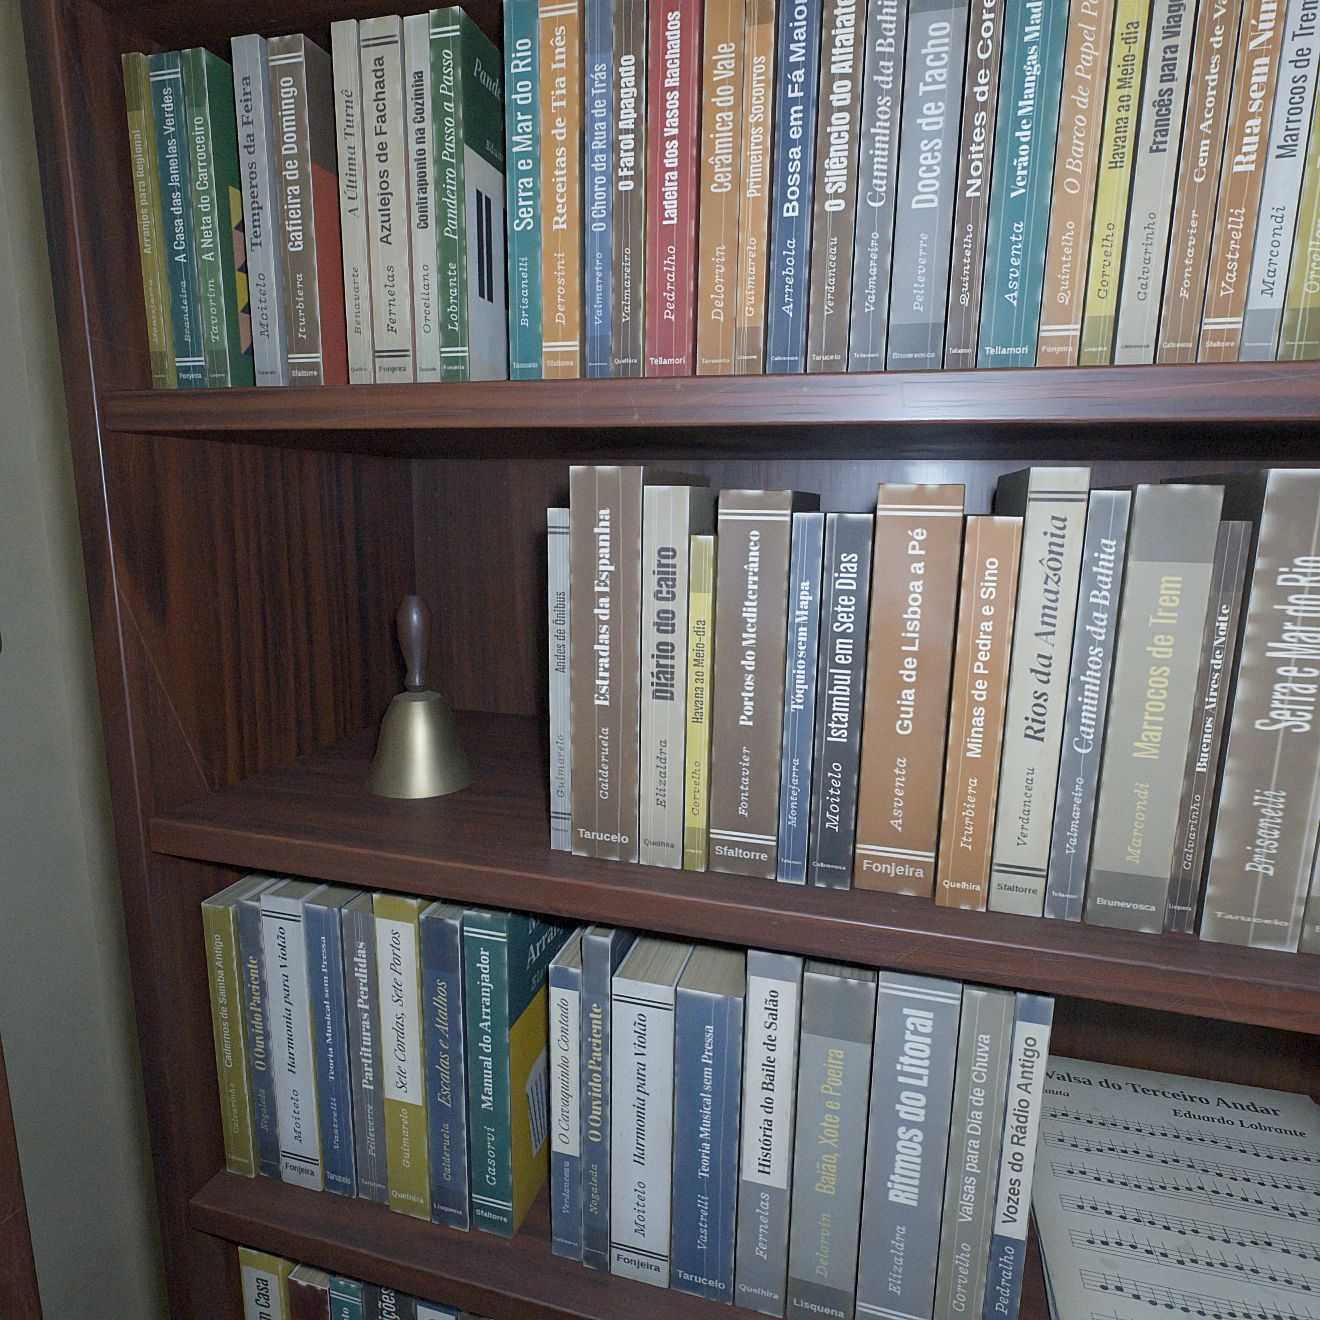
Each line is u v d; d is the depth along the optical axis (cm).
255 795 55.5
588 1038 48.9
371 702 72.7
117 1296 108.0
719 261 39.7
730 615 42.3
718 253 39.7
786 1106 46.3
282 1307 60.3
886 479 65.2
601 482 42.7
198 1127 56.9
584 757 45.8
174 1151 55.3
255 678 59.3
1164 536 36.2
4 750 89.6
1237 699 36.6
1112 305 35.6
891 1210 45.4
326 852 47.9
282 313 46.5
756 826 44.0
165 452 50.8
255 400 43.9
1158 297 34.8
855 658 41.0
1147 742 37.8
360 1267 53.1
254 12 45.1
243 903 54.5
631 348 41.0
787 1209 47.4
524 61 40.1
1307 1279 49.2
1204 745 37.7
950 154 36.4
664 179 39.3
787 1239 47.9
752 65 37.2
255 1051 56.6
